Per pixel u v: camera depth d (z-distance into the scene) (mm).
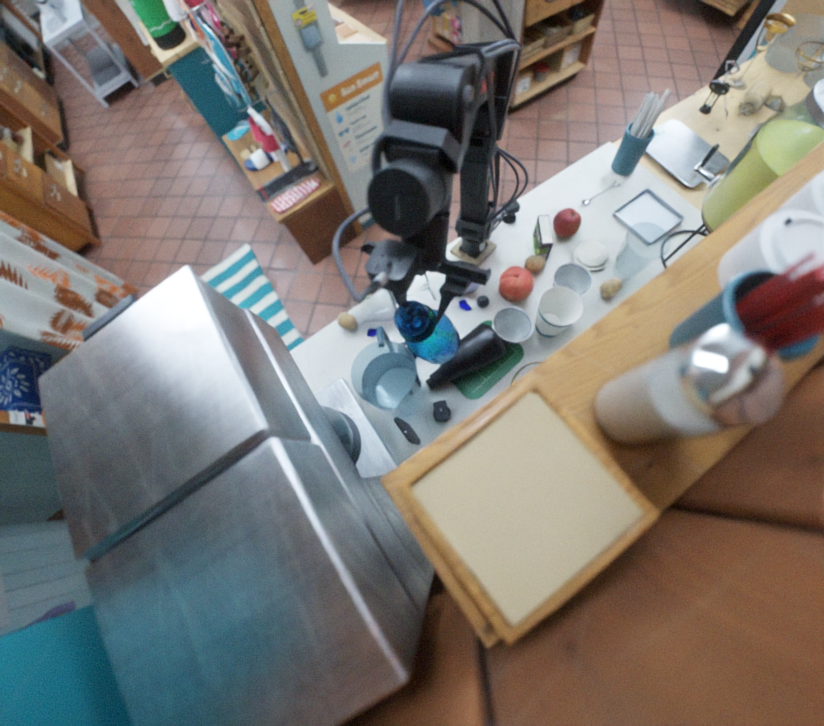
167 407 267
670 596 167
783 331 188
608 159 885
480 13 1812
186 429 259
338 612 208
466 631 291
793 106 890
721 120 906
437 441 290
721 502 208
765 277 215
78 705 235
